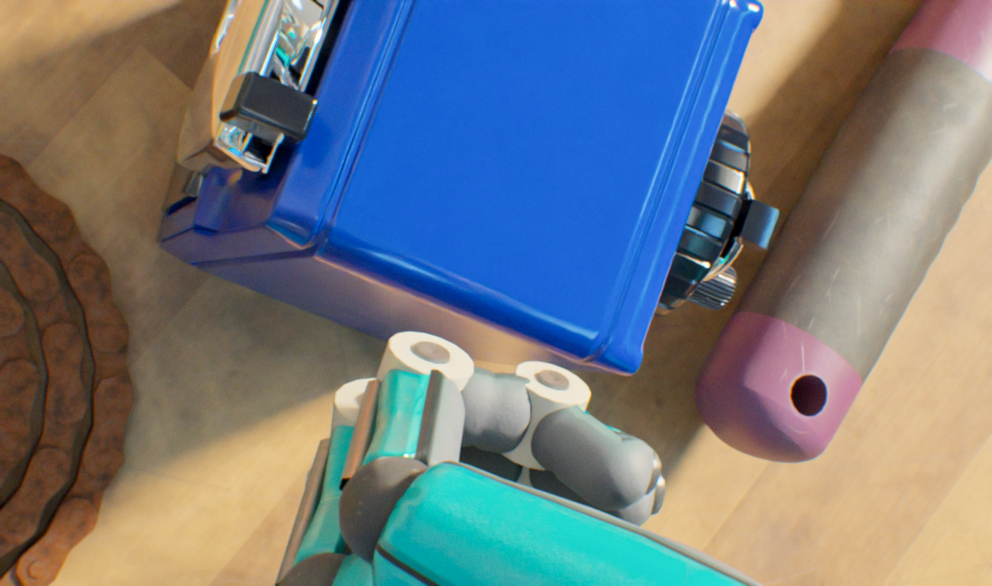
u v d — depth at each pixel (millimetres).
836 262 374
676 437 402
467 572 148
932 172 381
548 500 152
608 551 147
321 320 376
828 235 377
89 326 354
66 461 352
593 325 269
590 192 269
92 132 361
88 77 361
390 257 259
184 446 367
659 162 272
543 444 179
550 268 267
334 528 169
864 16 418
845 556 416
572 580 145
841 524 415
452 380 176
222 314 369
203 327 368
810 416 368
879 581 419
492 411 179
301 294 332
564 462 178
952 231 425
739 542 407
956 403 425
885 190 378
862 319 373
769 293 376
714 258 286
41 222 351
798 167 412
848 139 389
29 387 350
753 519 408
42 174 358
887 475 419
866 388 418
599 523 150
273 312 373
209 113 264
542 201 266
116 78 362
